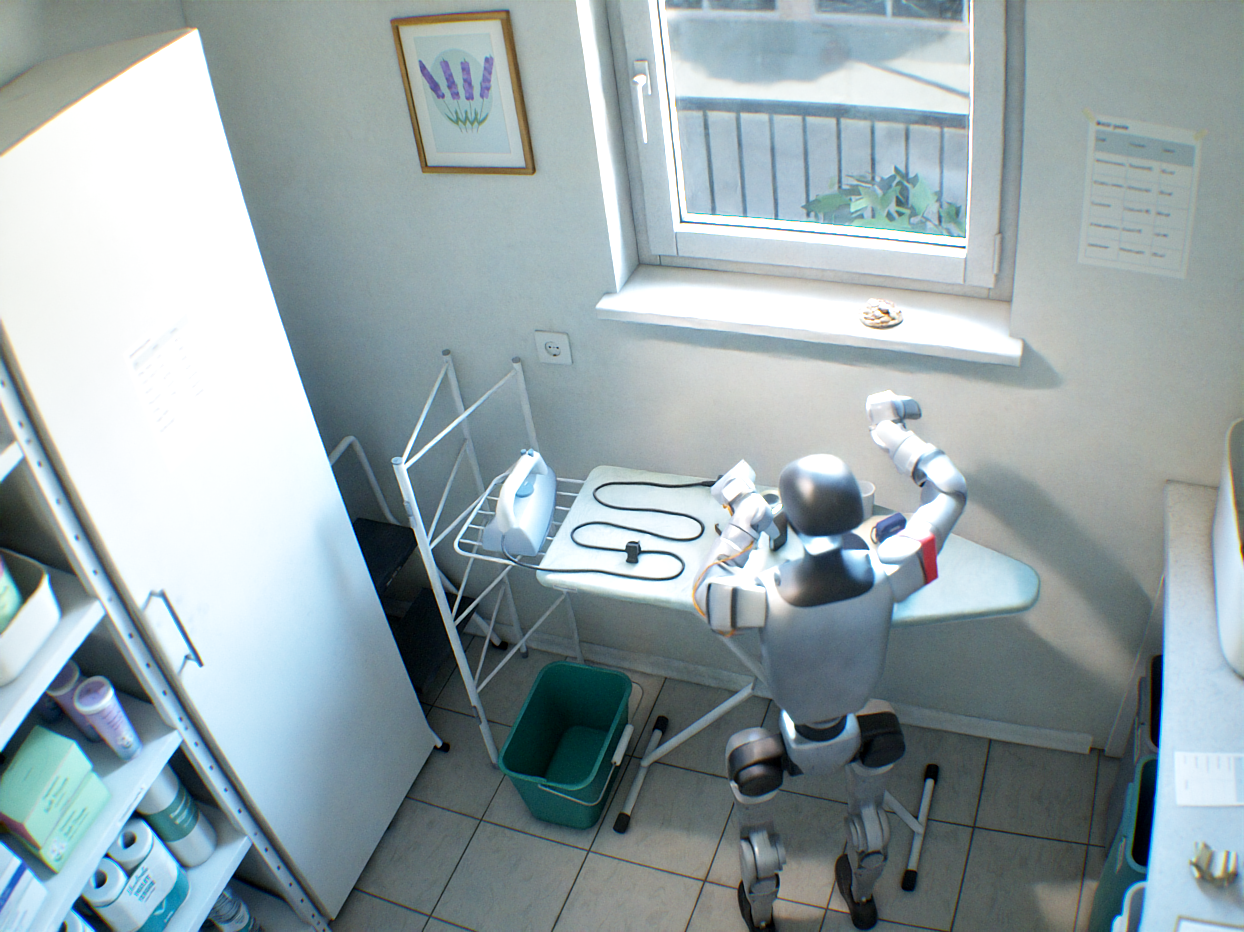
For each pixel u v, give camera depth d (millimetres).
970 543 1980
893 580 1614
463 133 2091
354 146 2217
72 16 1808
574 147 2038
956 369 2044
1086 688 2448
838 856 2453
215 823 2092
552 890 2476
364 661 2385
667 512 2145
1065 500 2136
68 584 1659
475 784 2744
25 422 1422
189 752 1887
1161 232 1697
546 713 2736
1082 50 1555
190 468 1770
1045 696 2515
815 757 1824
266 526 1994
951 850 2416
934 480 1740
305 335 2646
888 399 1820
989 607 1855
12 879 1453
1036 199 1761
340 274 2470
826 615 1587
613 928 2379
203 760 1910
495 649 3106
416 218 2285
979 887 2324
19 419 1409
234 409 1861
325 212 2364
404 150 2180
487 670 3047
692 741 2776
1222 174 1578
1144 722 2033
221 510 1863
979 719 2642
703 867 2480
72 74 1543
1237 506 1900
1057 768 2541
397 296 2451
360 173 2259
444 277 2364
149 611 1709
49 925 1500
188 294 1700
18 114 1425
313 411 2821
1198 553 1838
